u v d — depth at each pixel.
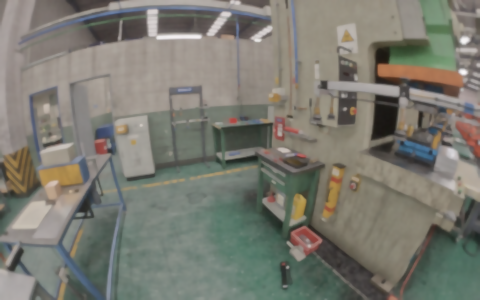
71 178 1.062
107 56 2.601
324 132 1.614
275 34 1.979
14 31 0.992
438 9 0.367
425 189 0.661
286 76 1.984
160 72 3.147
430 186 0.627
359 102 1.196
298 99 1.878
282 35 1.868
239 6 3.130
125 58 2.774
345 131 1.381
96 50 2.456
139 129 2.899
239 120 3.873
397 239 0.901
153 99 3.245
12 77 1.388
